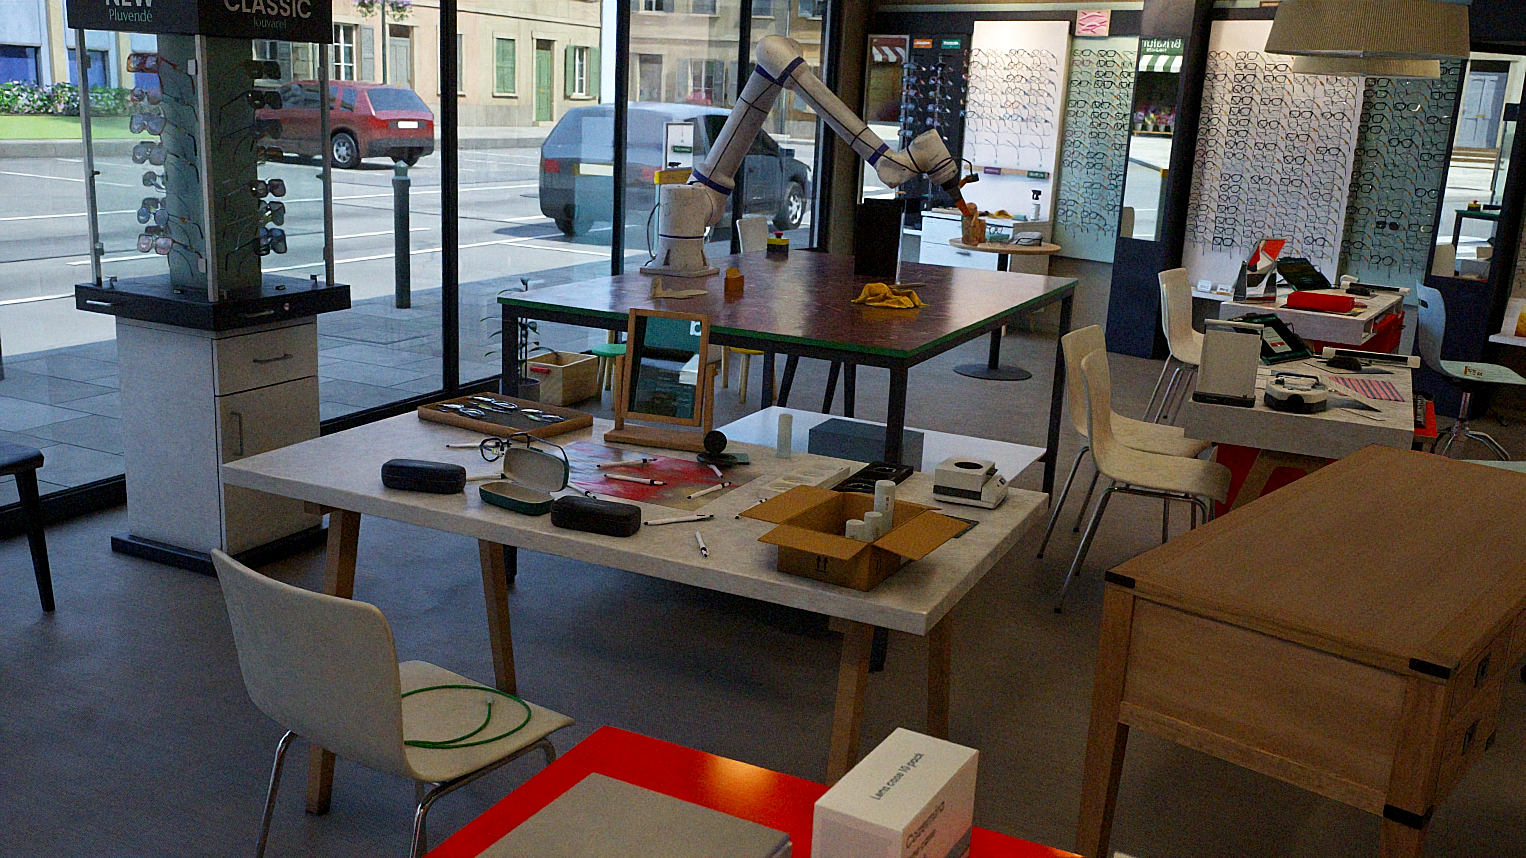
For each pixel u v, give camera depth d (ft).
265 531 14.318
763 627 13.242
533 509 8.285
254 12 12.953
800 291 14.756
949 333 12.584
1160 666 7.617
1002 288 15.832
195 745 10.394
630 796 3.835
